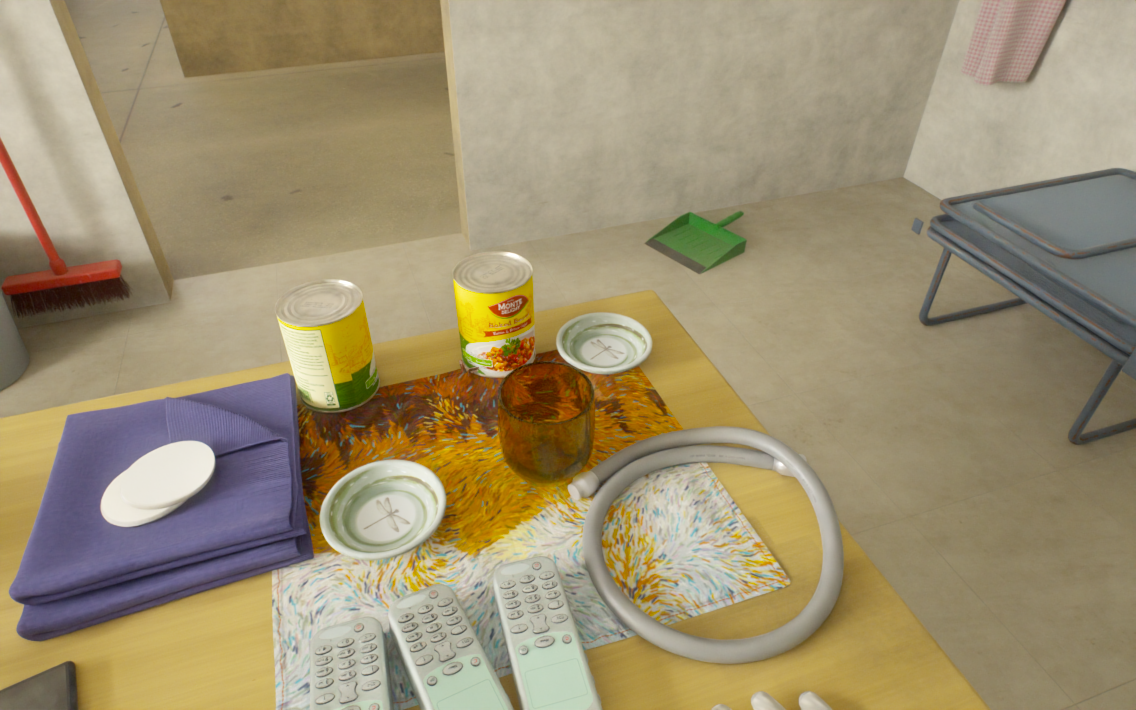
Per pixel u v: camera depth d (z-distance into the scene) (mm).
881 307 2078
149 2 5072
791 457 587
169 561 516
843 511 1498
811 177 2619
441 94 3528
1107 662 1240
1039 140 2210
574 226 2415
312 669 456
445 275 2224
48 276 1869
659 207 2481
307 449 640
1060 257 1597
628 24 2067
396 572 540
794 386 1808
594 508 568
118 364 1889
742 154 2462
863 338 1963
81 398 1785
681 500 593
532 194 2293
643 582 532
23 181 1806
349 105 3413
